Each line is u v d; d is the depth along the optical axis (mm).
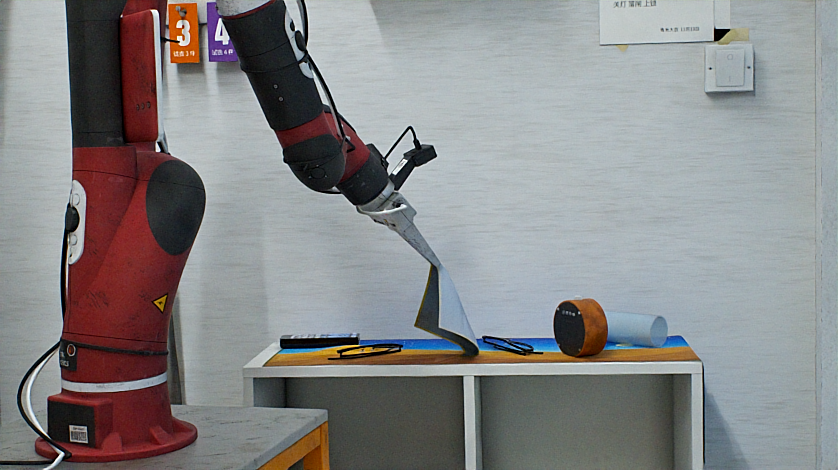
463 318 2099
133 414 1557
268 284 2368
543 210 2311
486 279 2330
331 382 2364
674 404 2281
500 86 2300
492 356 2134
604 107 2286
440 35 2302
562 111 2293
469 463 2075
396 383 2353
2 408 2434
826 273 2235
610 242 2305
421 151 2052
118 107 1559
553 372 2049
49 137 2383
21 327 2418
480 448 2262
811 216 2269
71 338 1560
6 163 2395
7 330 2421
